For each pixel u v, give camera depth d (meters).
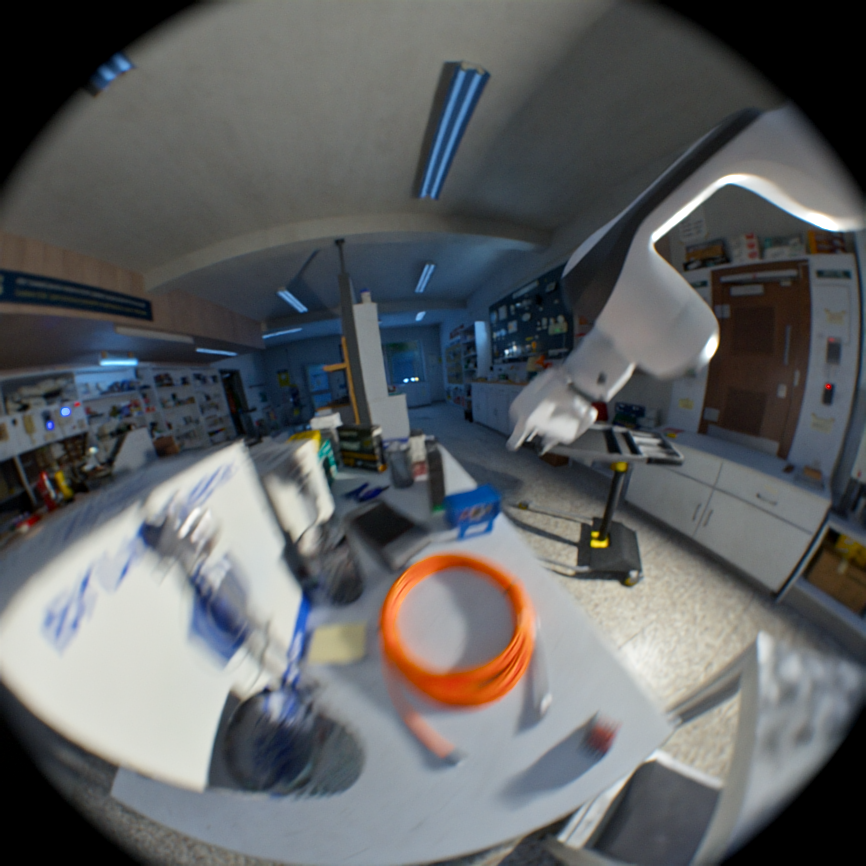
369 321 2.190
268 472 0.306
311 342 6.701
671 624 0.614
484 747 0.134
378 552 0.391
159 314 1.555
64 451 0.987
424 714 0.172
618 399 1.862
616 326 0.173
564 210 1.614
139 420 2.172
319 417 0.912
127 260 0.921
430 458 0.519
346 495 0.647
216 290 2.216
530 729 0.142
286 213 1.380
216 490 0.178
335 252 2.249
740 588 0.570
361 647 0.245
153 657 0.064
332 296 3.634
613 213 1.260
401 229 1.786
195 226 1.065
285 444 0.467
